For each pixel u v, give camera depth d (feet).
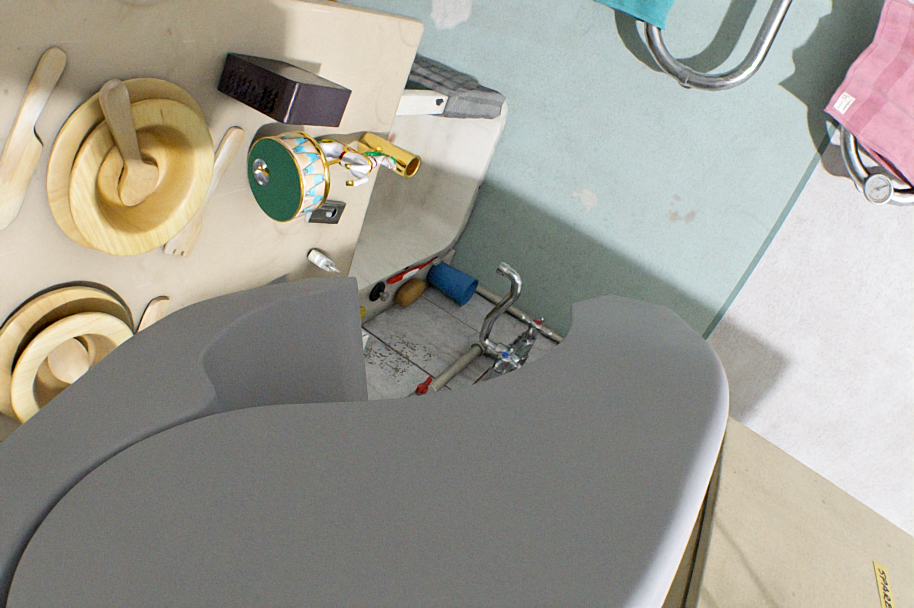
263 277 1.715
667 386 0.187
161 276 1.286
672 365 0.207
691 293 3.318
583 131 3.312
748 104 2.718
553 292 3.841
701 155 2.982
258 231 1.562
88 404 0.165
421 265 3.542
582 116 3.278
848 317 2.798
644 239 3.363
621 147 3.225
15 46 0.628
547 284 3.843
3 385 0.902
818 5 2.273
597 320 0.271
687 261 3.262
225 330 0.238
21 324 0.892
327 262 1.887
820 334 2.933
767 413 3.289
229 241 1.466
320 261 1.847
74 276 1.016
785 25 2.423
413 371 3.100
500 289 4.058
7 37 0.606
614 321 0.273
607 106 3.171
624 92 3.082
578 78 3.194
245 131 1.277
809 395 3.087
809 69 2.447
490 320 3.059
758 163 2.813
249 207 1.464
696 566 1.043
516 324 3.943
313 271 1.976
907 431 2.751
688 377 0.195
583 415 0.169
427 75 2.797
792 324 3.018
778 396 3.211
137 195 1.012
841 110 2.208
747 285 3.103
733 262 3.103
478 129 3.451
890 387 2.753
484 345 3.140
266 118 1.316
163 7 0.850
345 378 0.376
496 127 3.389
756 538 1.126
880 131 2.128
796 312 2.980
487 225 3.922
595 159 3.341
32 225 0.851
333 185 1.776
